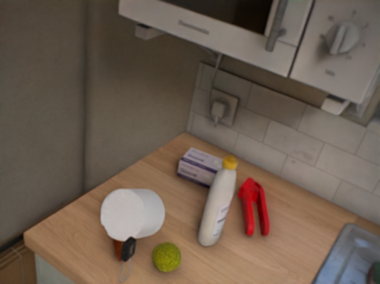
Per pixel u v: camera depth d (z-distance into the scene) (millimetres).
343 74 574
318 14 559
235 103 1100
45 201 1563
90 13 1288
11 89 1195
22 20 1119
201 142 1220
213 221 833
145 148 1408
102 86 1400
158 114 1305
